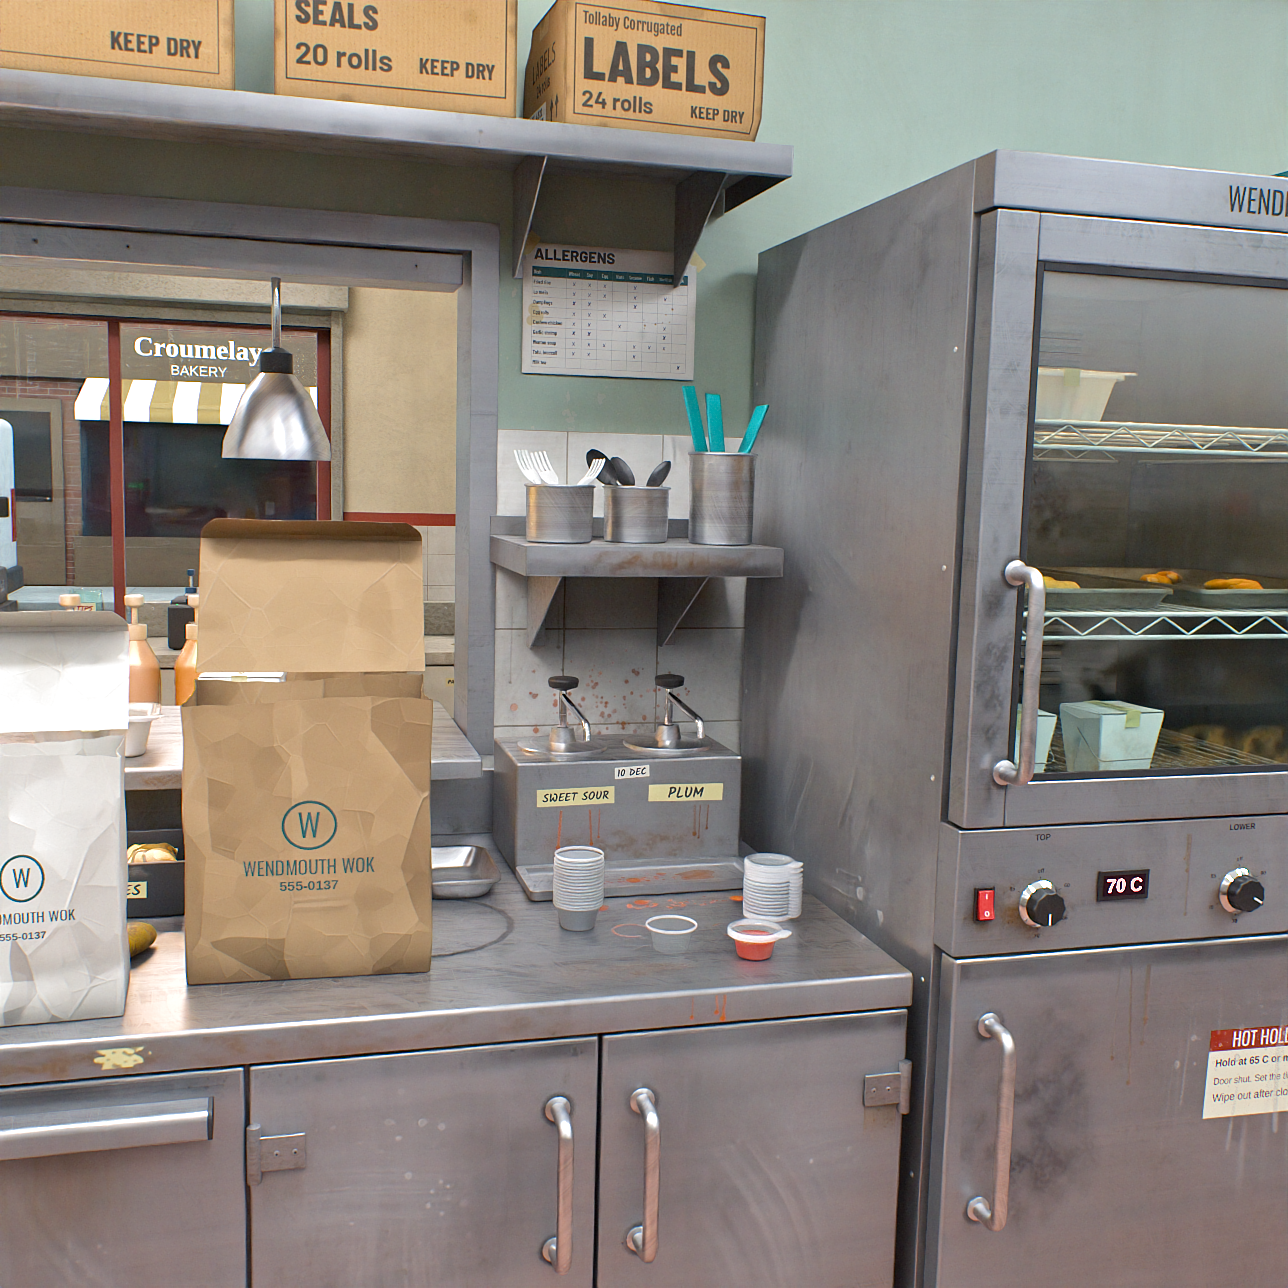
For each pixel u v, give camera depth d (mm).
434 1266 1428
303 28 1649
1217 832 1577
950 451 1496
